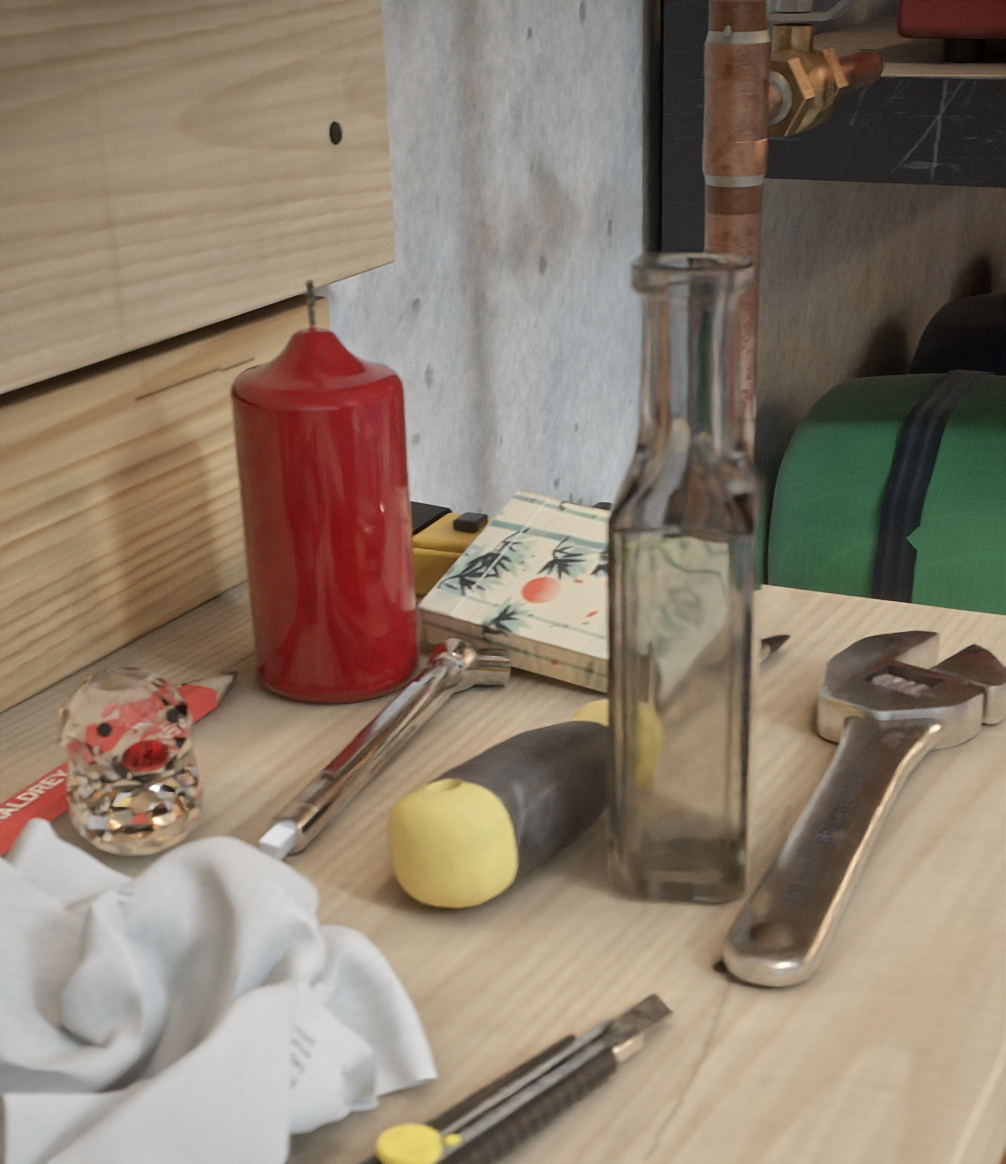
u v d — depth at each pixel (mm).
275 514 581
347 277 709
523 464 959
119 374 627
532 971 456
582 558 633
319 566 585
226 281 640
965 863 503
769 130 779
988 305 1478
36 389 601
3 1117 369
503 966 458
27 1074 381
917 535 1161
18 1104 359
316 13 664
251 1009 368
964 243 1709
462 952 464
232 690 618
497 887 472
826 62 793
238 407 576
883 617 673
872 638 611
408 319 830
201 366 667
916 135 966
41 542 605
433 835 466
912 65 1000
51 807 530
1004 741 574
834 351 1408
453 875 467
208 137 619
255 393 570
